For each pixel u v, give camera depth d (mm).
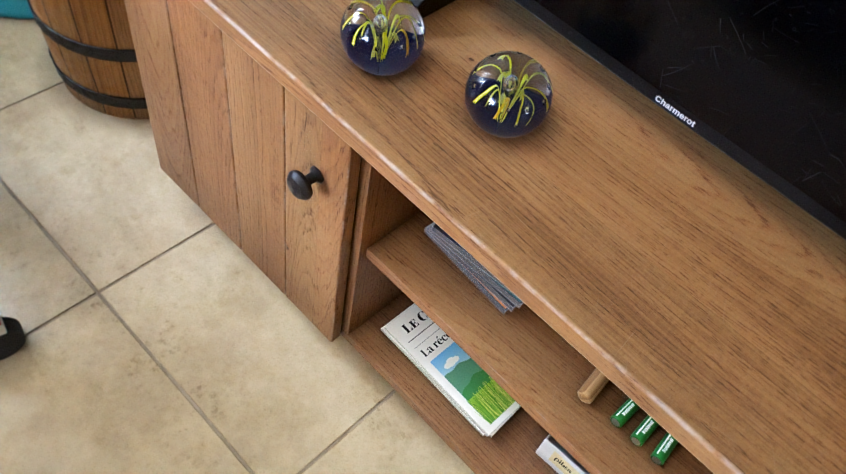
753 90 616
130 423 1027
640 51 672
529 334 856
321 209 846
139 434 1020
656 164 714
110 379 1057
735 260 661
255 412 1059
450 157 682
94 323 1100
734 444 562
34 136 1272
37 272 1133
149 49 955
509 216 653
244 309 1146
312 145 780
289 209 911
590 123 733
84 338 1085
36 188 1215
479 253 639
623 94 763
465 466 1058
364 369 1118
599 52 706
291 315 1151
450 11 798
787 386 597
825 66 565
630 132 734
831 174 606
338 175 774
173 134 1058
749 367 602
